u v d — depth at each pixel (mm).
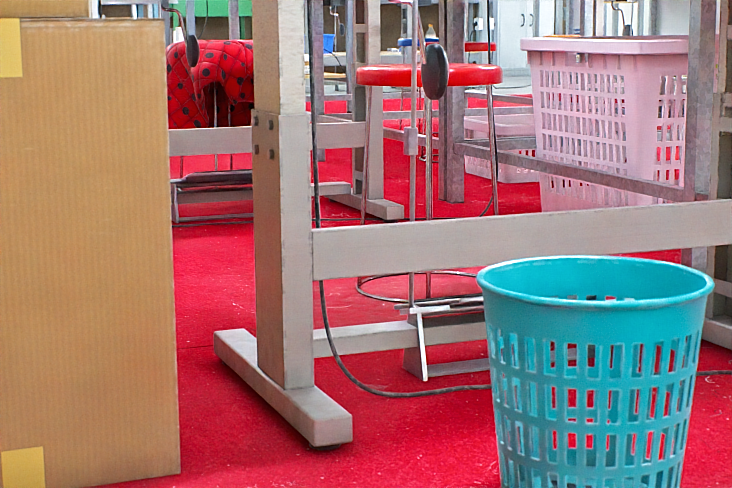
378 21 3517
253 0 1777
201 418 1796
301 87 1703
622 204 3088
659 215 1939
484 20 9810
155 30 1481
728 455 1624
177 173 4657
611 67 3047
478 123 4389
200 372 2030
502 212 3653
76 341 1502
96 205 1486
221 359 2106
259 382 1855
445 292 2600
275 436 1715
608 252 1916
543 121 3448
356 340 1941
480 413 1806
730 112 2103
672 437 1367
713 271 2126
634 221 1924
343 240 1757
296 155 1711
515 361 1516
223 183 3585
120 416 1538
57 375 1500
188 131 3370
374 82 2473
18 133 1440
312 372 1770
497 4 11580
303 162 1716
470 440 1691
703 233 1973
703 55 2650
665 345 1323
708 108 2676
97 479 1539
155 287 1529
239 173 3471
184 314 2429
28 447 1501
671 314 1316
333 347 1846
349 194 3720
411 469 1585
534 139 3907
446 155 3868
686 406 1389
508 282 1504
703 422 1756
